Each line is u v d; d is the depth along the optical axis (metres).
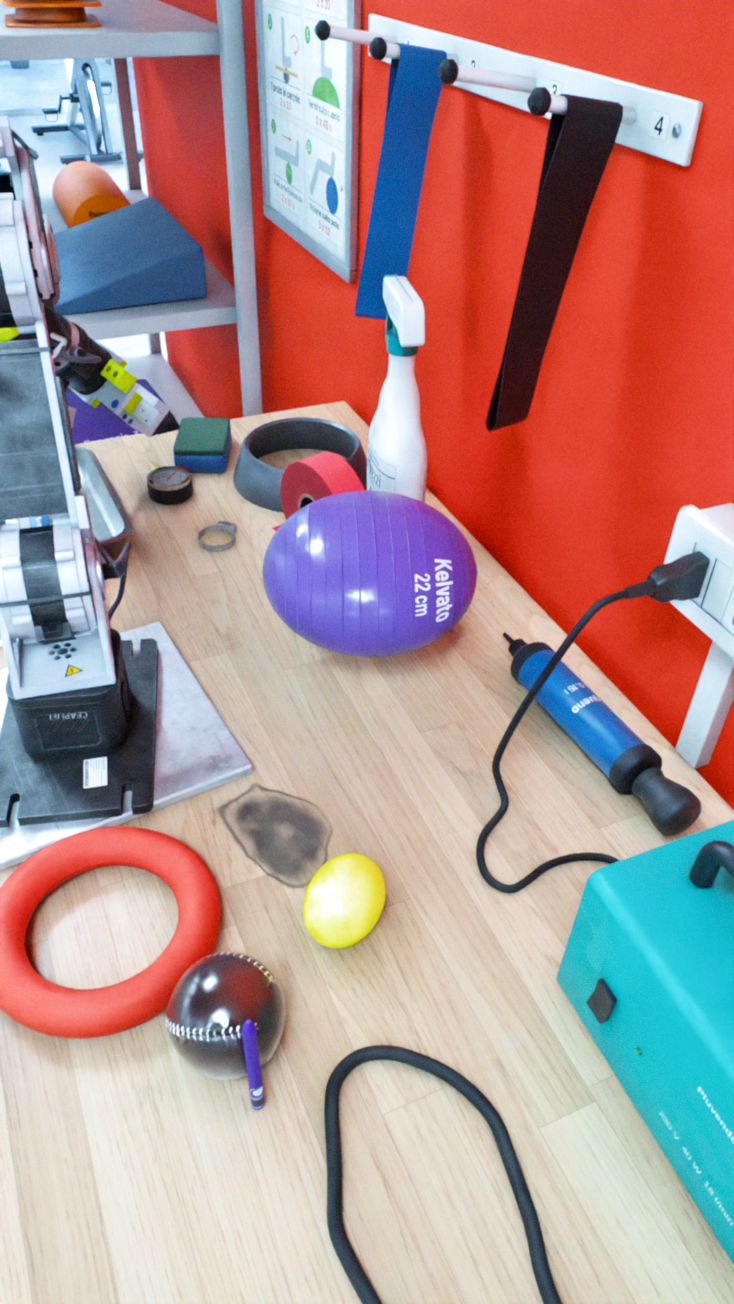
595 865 0.708
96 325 1.519
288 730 0.811
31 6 1.290
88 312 1.552
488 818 0.740
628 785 0.749
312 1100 0.564
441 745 0.802
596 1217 0.518
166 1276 0.490
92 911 0.663
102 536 1.039
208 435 1.170
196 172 1.809
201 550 1.026
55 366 0.957
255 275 1.547
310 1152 0.541
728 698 0.739
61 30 1.294
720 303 0.655
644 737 0.817
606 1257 0.503
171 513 1.084
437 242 1.005
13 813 0.717
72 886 0.679
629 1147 0.548
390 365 0.953
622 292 0.748
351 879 0.627
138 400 0.997
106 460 1.178
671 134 0.651
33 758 0.749
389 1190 0.526
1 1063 0.576
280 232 1.453
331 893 0.621
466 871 0.700
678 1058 0.496
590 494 0.856
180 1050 0.541
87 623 0.698
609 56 0.696
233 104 1.377
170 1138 0.545
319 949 0.645
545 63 0.757
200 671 0.868
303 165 1.284
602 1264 0.501
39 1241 0.501
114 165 6.207
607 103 0.664
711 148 0.629
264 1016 0.543
